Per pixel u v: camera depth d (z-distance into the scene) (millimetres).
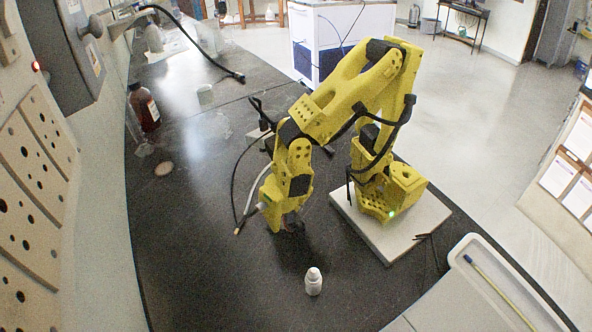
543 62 3511
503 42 3081
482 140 1742
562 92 2546
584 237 846
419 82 2439
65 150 164
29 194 101
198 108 685
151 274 345
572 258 933
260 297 323
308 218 413
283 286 334
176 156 541
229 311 309
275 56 3048
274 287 333
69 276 115
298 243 382
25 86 118
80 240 229
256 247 379
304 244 380
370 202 384
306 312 306
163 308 307
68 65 206
